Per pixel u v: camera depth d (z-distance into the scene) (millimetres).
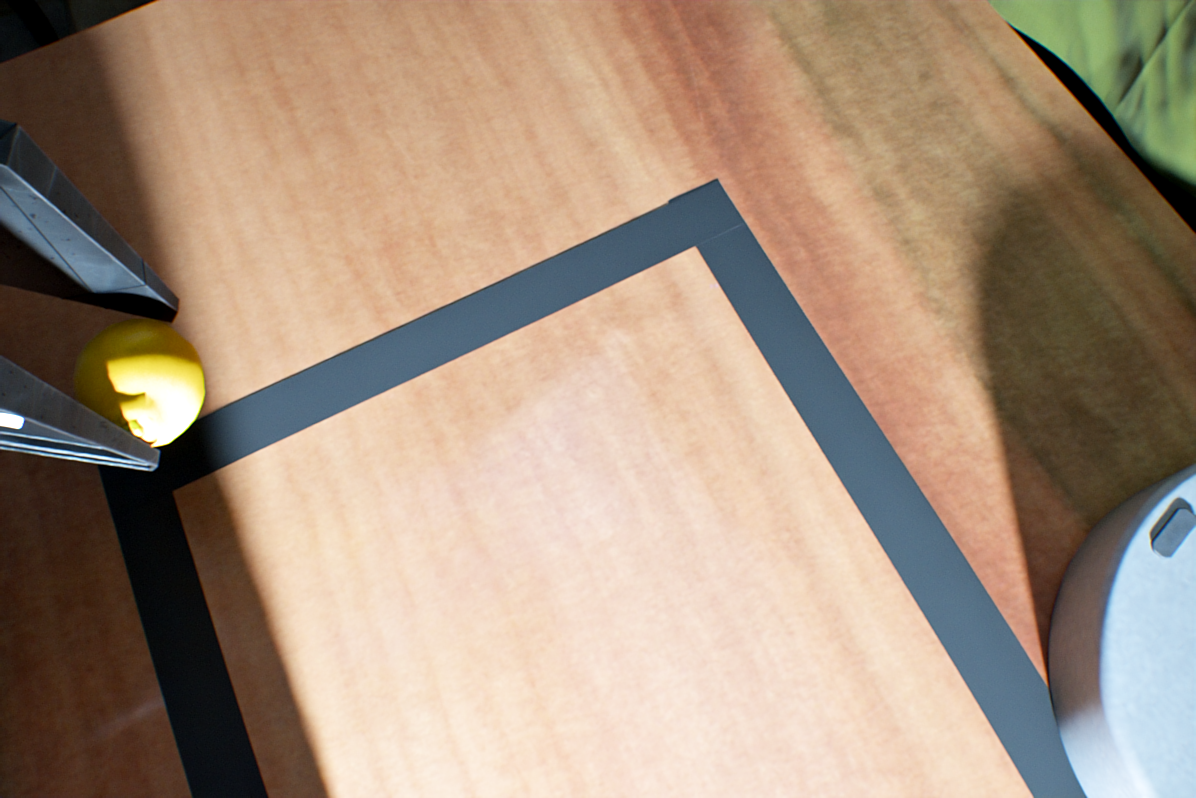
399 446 459
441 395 469
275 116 550
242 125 548
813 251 492
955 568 420
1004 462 439
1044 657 402
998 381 456
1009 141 514
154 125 552
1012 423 446
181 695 415
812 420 452
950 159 511
